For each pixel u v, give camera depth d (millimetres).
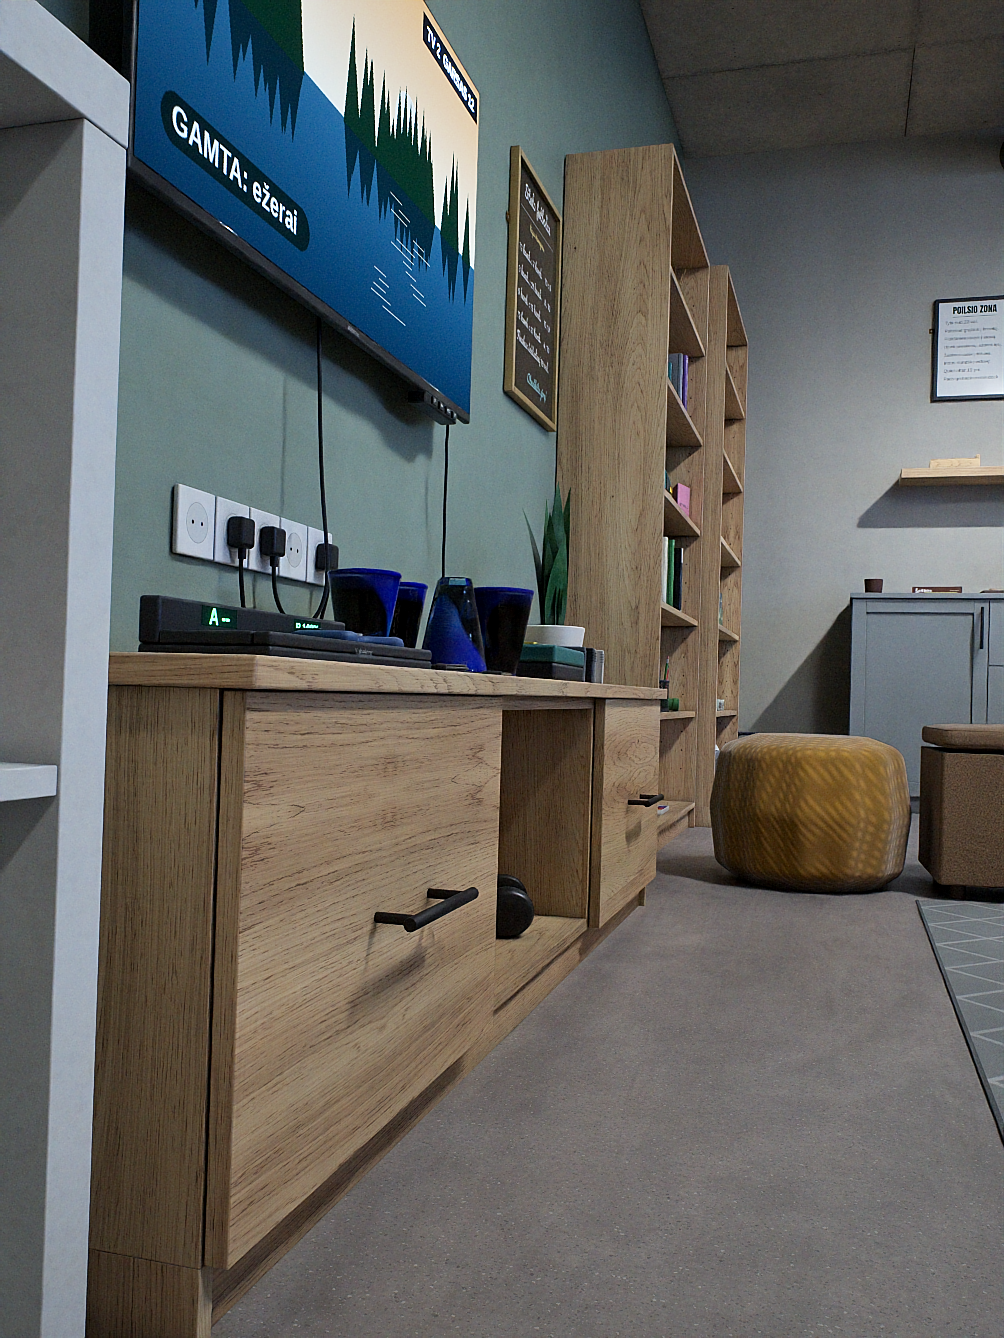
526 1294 848
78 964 622
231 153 1362
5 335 621
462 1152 1107
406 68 1882
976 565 5096
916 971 1917
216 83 1326
